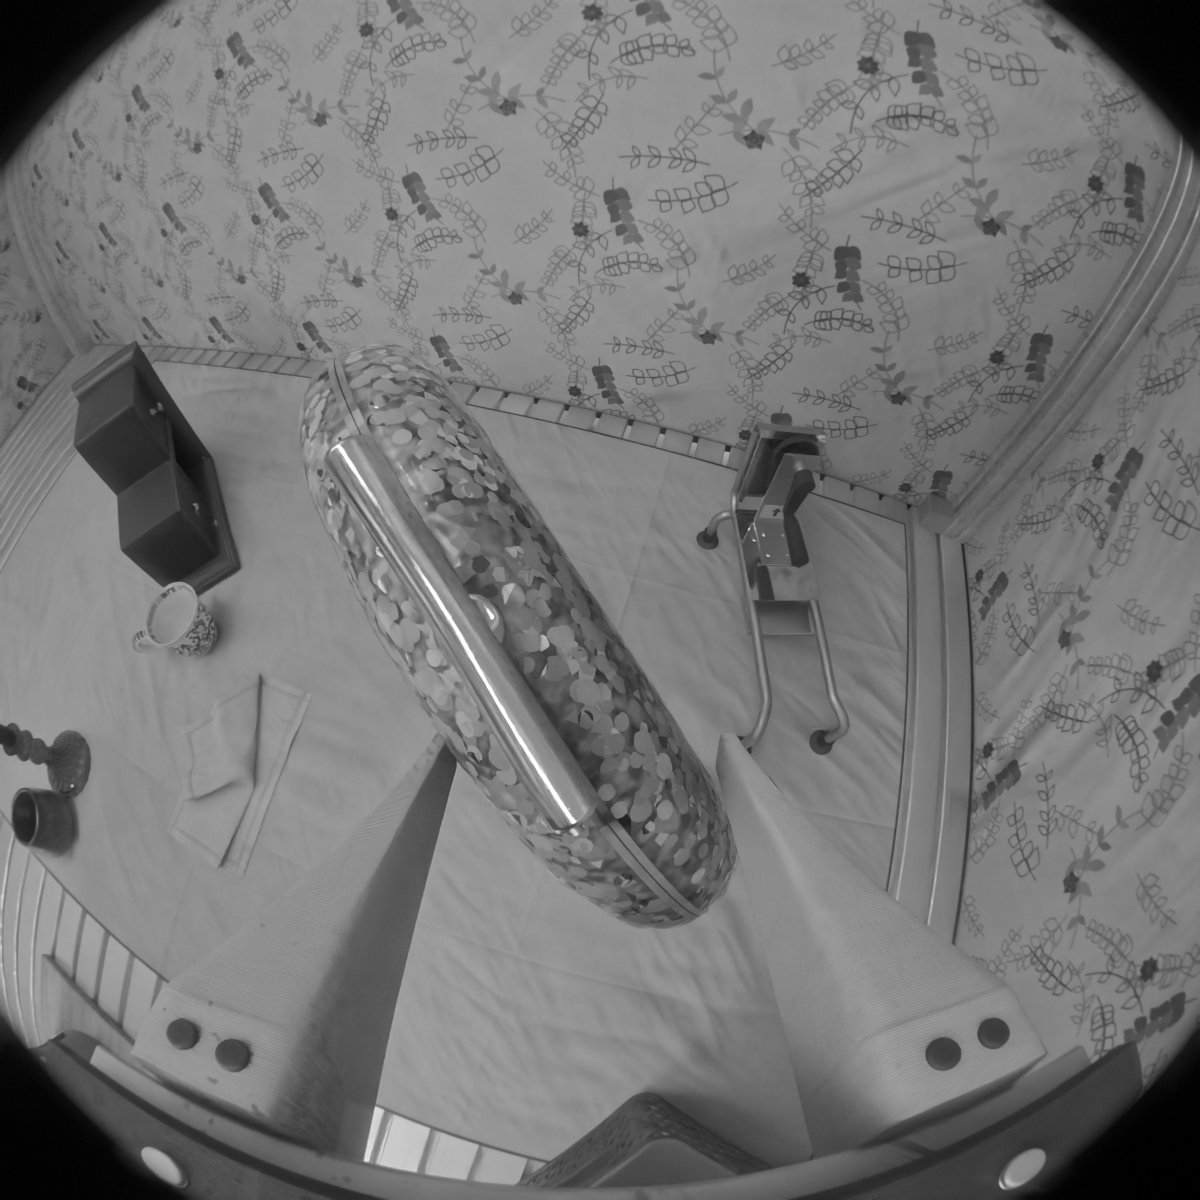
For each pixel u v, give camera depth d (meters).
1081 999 0.223
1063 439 0.463
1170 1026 0.108
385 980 0.064
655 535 0.631
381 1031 0.058
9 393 0.654
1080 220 0.291
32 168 0.337
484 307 0.618
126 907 0.368
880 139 0.326
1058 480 0.467
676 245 0.487
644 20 0.288
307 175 0.473
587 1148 0.296
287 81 0.354
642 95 0.355
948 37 0.210
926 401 0.546
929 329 0.470
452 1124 0.320
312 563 0.584
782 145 0.364
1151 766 0.261
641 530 0.633
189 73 0.310
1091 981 0.224
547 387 0.714
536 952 0.412
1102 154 0.219
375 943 0.063
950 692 0.557
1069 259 0.331
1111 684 0.335
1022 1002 0.284
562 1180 0.259
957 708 0.547
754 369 0.596
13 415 0.688
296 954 0.051
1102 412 0.393
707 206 0.440
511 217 0.500
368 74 0.356
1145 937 0.194
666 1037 0.378
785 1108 0.338
